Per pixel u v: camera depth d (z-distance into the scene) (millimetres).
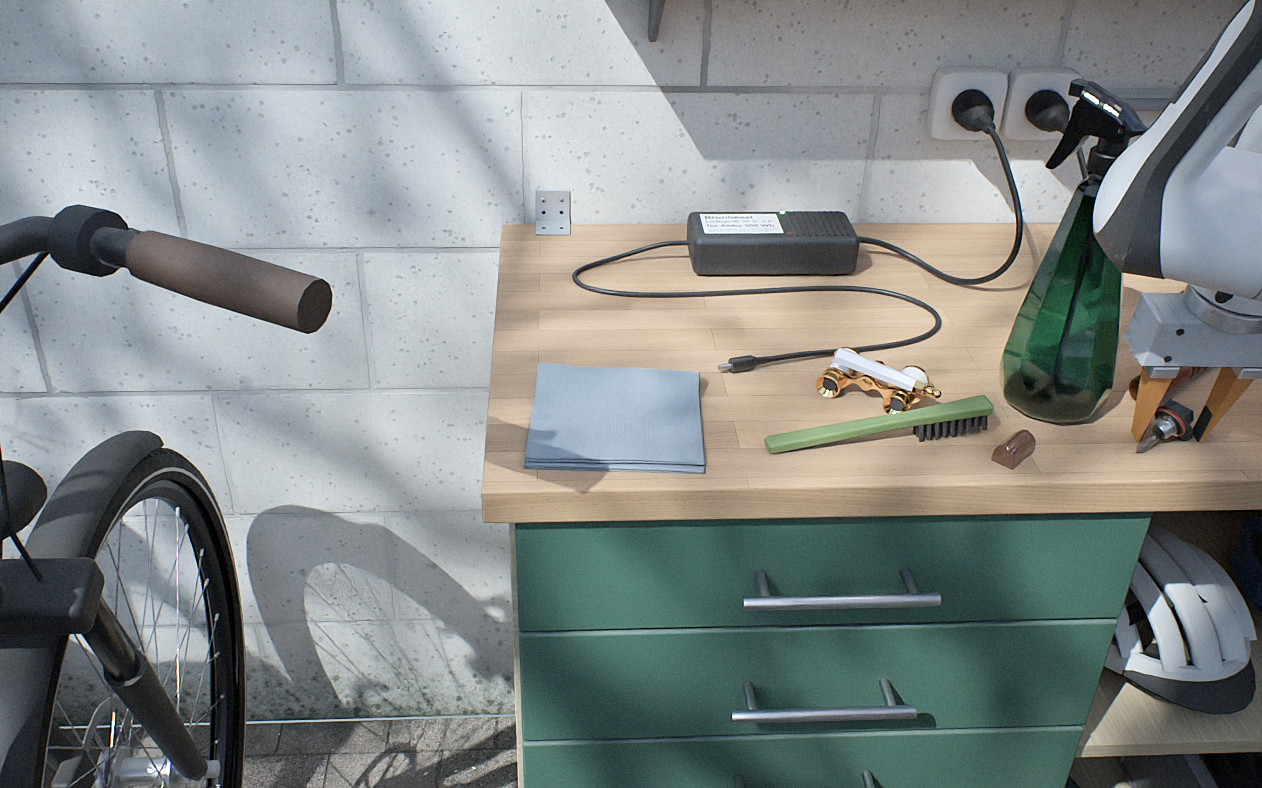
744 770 1171
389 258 1427
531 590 1034
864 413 1070
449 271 1441
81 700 1778
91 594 947
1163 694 1225
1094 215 836
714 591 1046
